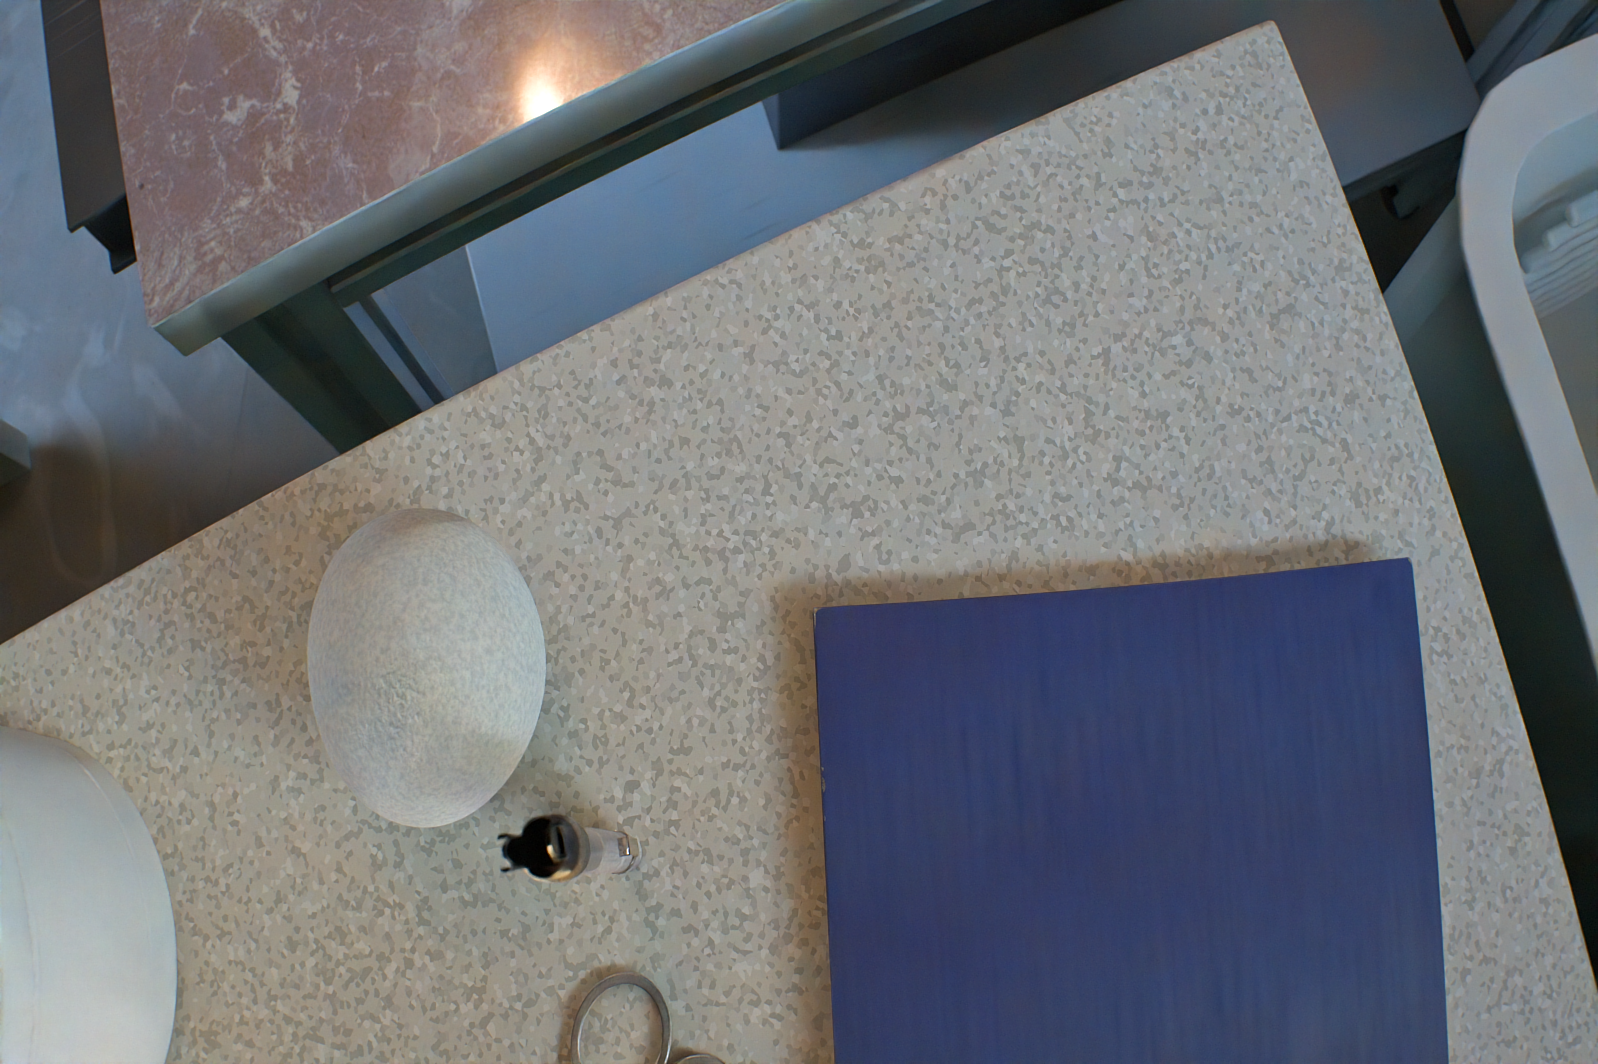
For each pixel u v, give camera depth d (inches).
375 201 18.51
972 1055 13.94
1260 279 15.79
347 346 22.76
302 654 14.96
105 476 51.97
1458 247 18.48
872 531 15.25
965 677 14.57
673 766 14.82
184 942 14.41
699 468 15.34
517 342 43.26
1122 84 16.18
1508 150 17.55
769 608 15.10
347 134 18.61
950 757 14.43
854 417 15.45
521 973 14.44
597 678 14.96
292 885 14.54
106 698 14.84
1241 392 15.56
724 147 44.39
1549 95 17.72
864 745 14.44
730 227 43.94
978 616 14.67
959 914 14.17
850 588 15.15
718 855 14.67
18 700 14.81
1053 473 15.38
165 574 15.08
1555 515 16.71
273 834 14.63
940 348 15.59
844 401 15.48
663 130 21.57
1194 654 14.63
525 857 9.20
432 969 14.43
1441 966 14.09
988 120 44.65
